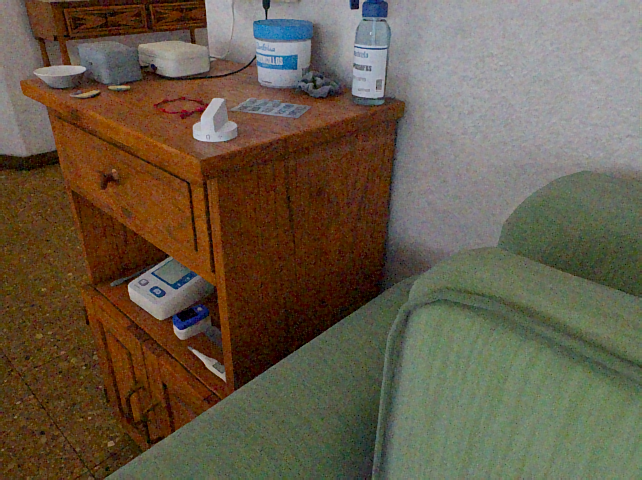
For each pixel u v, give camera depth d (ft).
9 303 5.265
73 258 6.046
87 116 2.140
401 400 1.269
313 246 2.317
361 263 2.674
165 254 3.508
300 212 2.164
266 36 2.422
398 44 2.373
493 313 1.014
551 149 2.052
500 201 2.288
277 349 2.401
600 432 0.881
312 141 2.001
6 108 7.937
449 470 1.175
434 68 2.287
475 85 2.181
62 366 4.491
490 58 2.096
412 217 2.672
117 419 3.696
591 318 0.934
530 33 1.956
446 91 2.285
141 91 2.431
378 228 2.672
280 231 2.115
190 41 9.671
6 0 7.368
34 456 3.699
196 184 1.851
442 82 2.284
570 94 1.932
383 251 2.797
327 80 2.449
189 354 2.662
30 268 5.842
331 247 2.423
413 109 2.438
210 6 3.219
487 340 1.008
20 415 4.017
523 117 2.086
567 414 0.916
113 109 2.152
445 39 2.204
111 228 3.139
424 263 2.724
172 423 2.911
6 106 7.919
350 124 2.134
